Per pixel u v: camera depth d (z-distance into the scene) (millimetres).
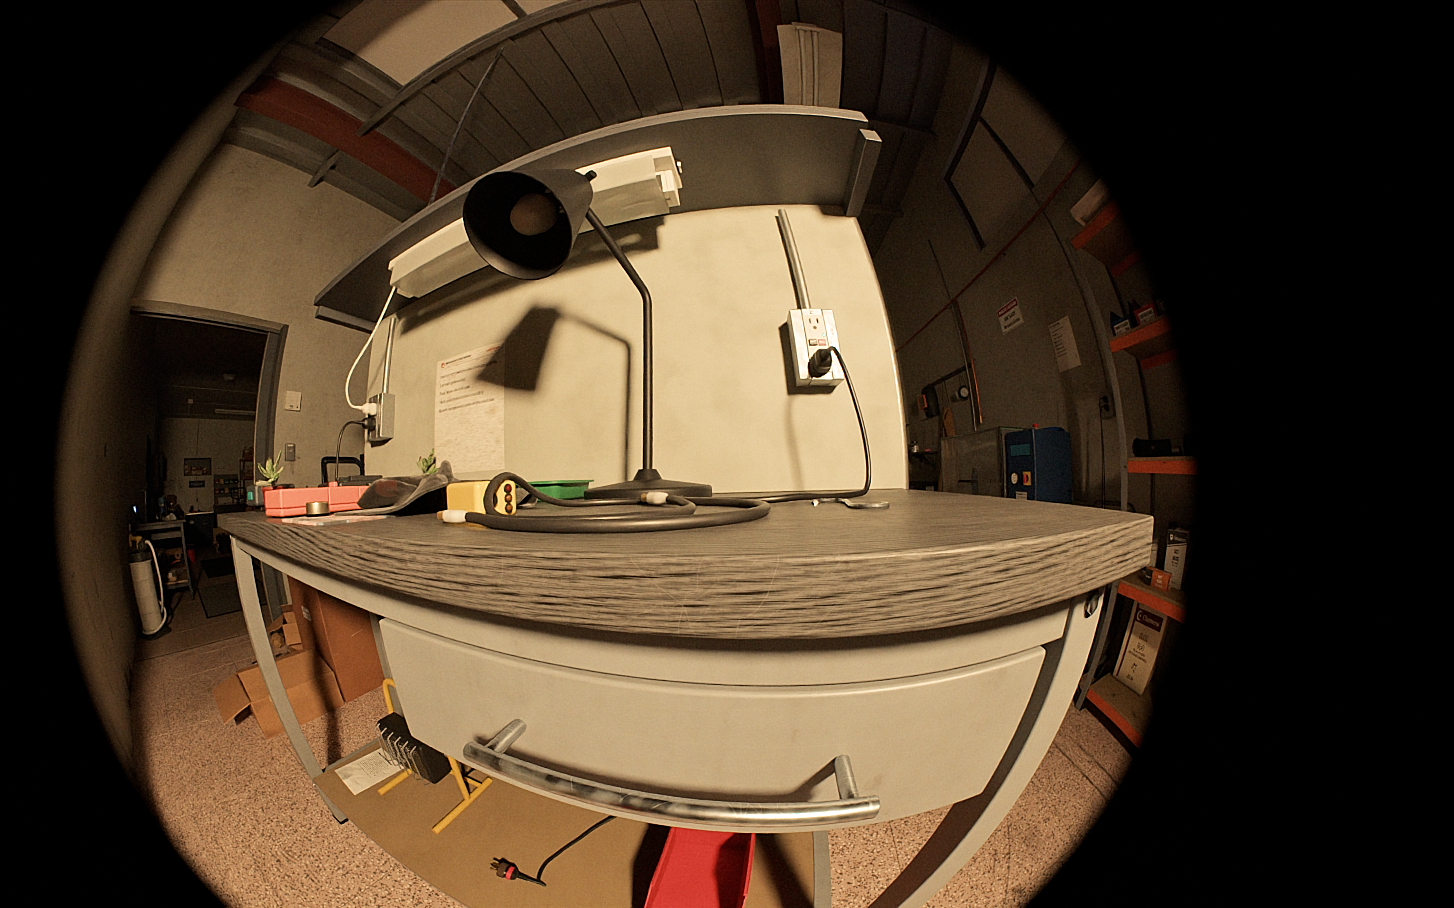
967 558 82
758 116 288
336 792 455
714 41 786
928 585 88
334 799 429
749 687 145
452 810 521
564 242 377
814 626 101
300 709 849
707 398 575
